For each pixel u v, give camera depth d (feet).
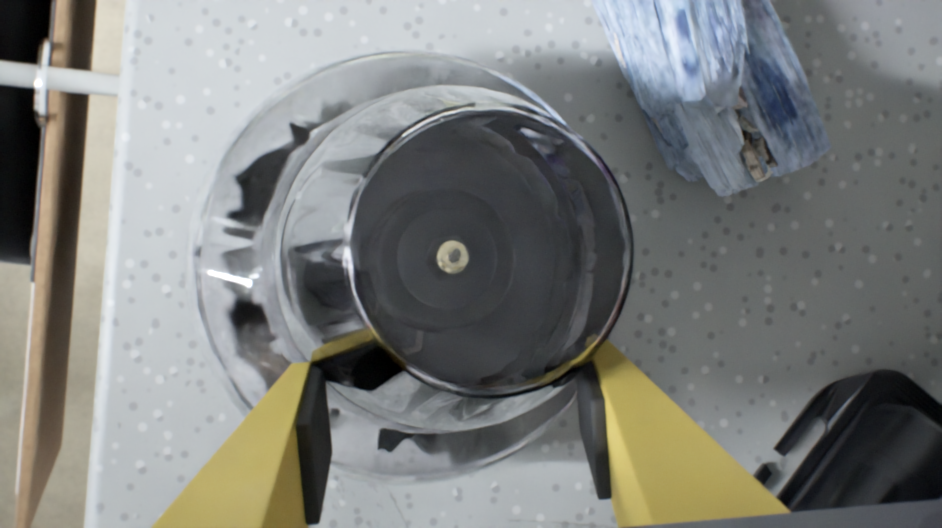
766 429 1.209
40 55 1.423
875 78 1.230
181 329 1.141
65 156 1.690
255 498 0.685
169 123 1.143
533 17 1.188
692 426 0.731
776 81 1.143
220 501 0.684
